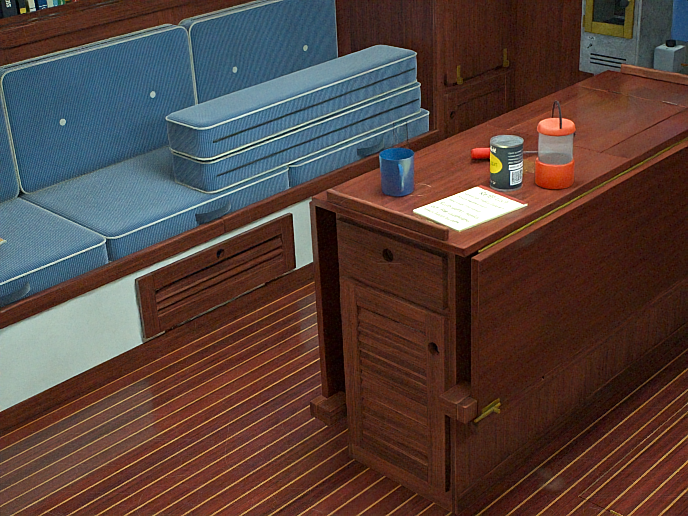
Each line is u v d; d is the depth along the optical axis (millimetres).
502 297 2369
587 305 2659
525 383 2545
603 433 2904
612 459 2800
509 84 4323
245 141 3444
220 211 3405
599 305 2704
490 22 4122
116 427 3041
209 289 3462
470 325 2448
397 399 2617
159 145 3804
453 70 4041
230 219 3446
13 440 3009
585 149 2746
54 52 3497
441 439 2544
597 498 2663
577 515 2610
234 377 3249
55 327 3090
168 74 3745
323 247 2645
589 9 3716
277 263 3646
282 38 4079
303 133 3631
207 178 3396
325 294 2698
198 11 3870
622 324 2826
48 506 2739
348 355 2685
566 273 2542
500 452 2704
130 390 3212
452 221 2373
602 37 3734
